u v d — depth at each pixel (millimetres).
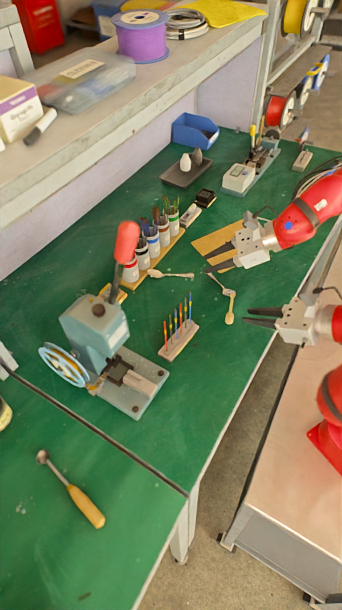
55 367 804
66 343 910
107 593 607
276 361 1735
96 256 1109
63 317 687
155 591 1228
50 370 863
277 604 1200
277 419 867
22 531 665
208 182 1339
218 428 761
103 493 695
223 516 1347
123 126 853
